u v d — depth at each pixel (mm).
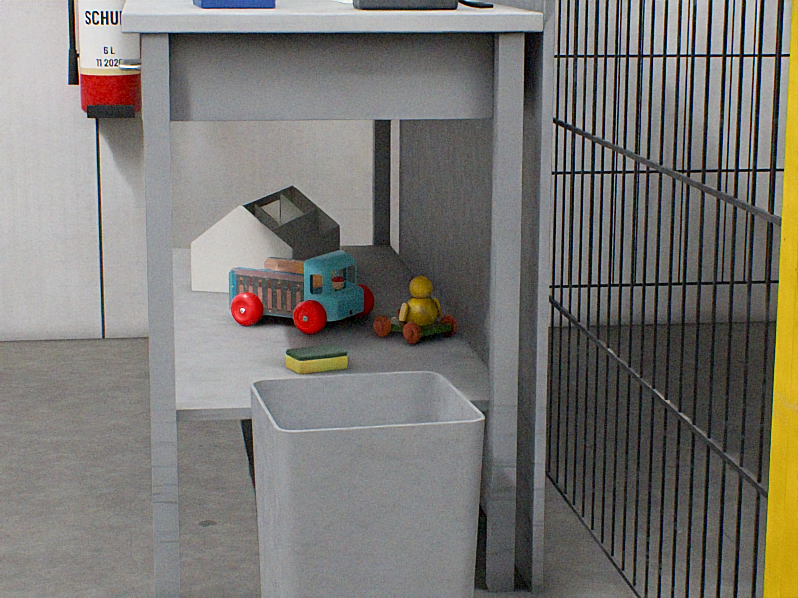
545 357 2830
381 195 4317
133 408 4037
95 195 4662
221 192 4707
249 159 4700
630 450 3725
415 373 2737
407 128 4202
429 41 2769
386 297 3703
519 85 2747
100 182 4661
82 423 3910
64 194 4650
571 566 3033
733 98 4854
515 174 2774
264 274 3413
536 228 2808
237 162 4697
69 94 4600
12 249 4659
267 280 3412
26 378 4306
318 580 2460
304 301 3344
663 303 4943
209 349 3226
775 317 4999
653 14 2383
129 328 4745
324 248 3892
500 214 2783
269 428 2478
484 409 2886
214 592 2903
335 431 2415
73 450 3703
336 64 2756
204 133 4670
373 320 3479
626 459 2571
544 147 2761
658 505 3363
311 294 3365
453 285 3603
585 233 4871
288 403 2698
